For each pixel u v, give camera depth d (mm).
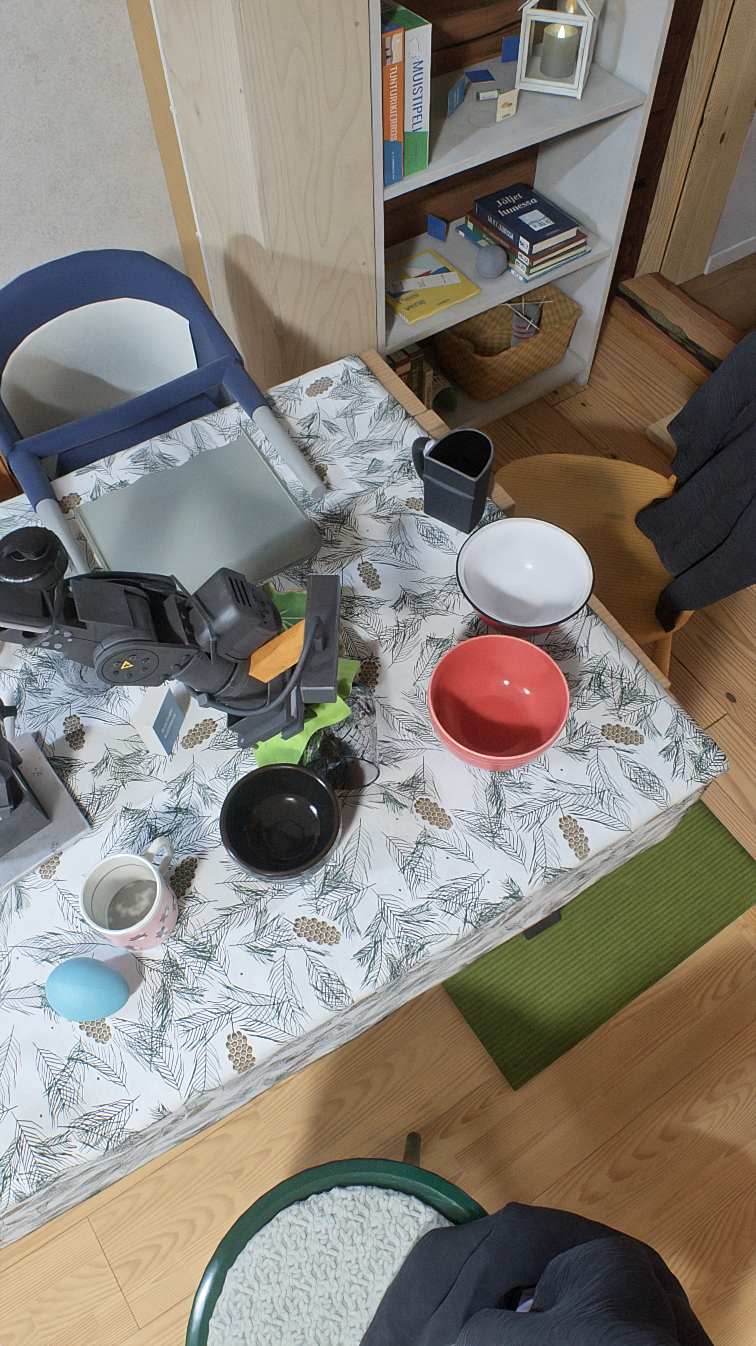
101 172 1599
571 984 1540
